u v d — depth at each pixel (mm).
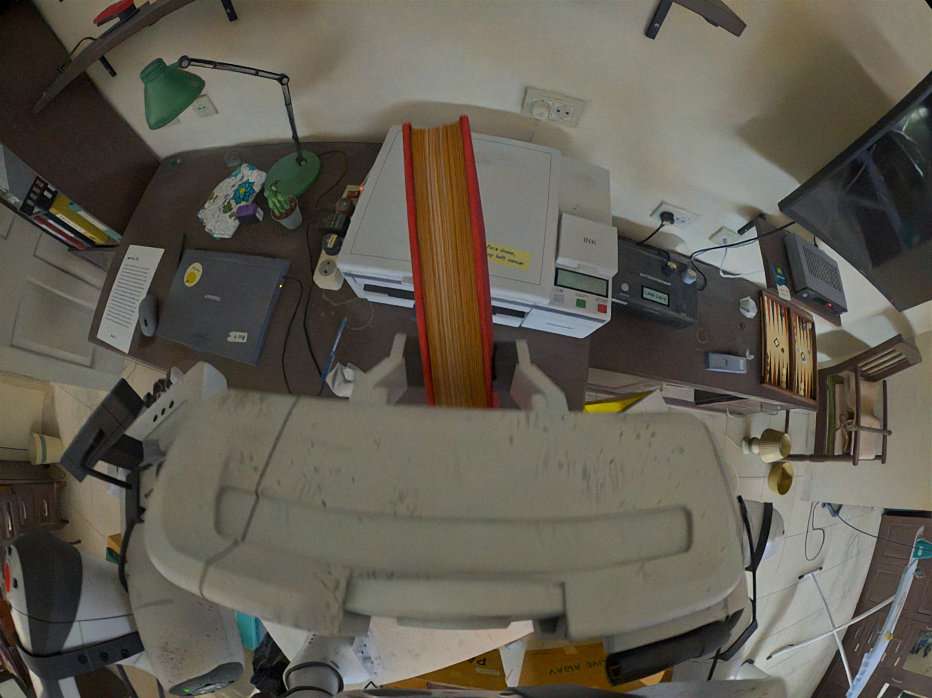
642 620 60
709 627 63
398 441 97
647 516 84
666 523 82
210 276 600
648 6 277
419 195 131
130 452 181
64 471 1070
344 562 71
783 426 1396
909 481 527
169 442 213
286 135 703
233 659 127
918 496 435
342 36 420
